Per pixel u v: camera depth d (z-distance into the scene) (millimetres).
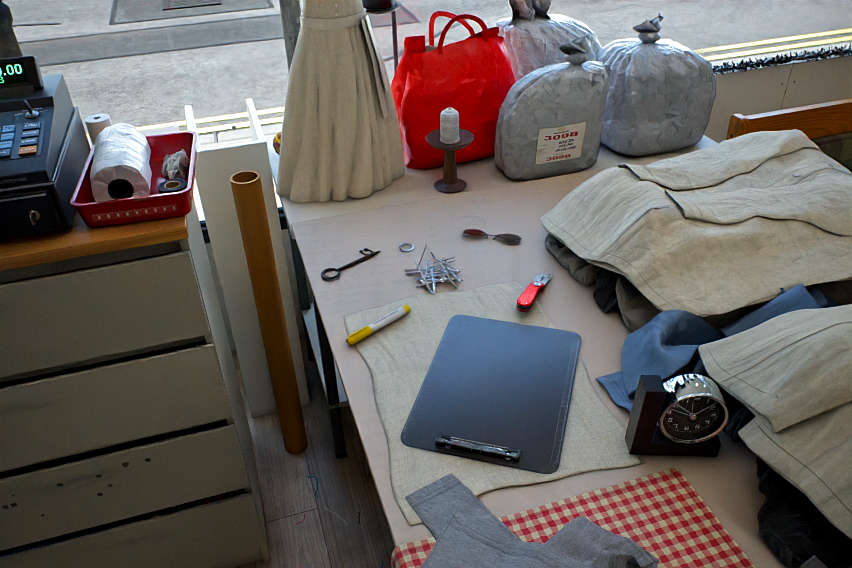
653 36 1744
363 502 1948
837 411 828
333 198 1697
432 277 1340
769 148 1393
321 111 1596
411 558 863
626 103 1761
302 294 2283
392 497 943
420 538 890
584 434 1022
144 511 1551
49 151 1180
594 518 905
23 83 1286
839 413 826
